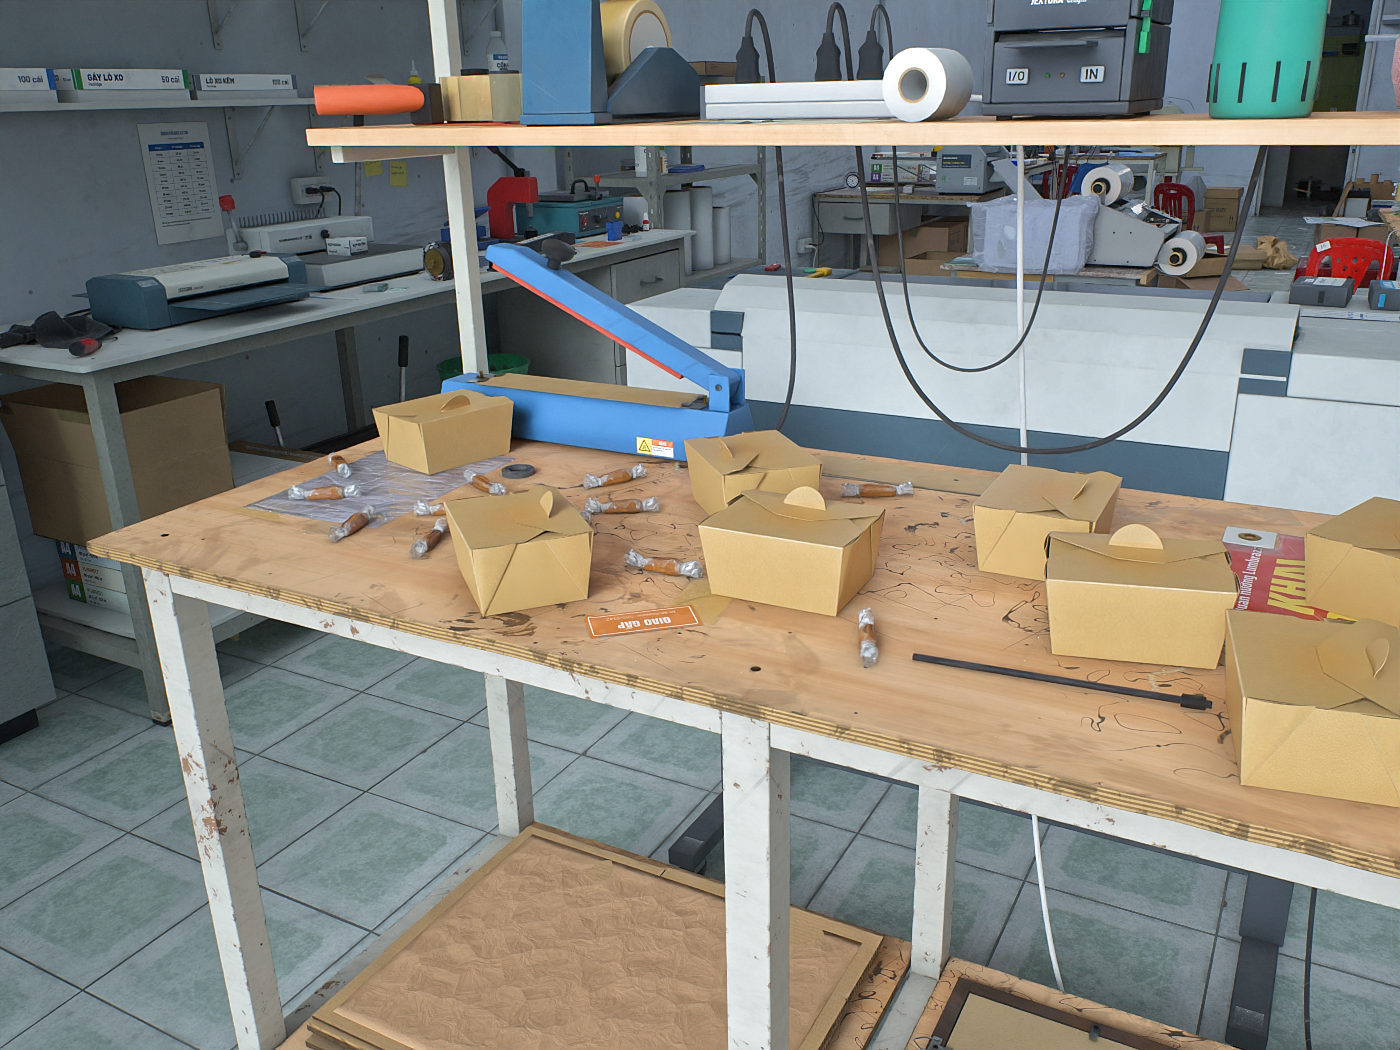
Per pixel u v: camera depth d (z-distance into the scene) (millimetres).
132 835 2147
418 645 1021
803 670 873
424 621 970
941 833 1419
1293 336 1400
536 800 2225
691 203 4768
